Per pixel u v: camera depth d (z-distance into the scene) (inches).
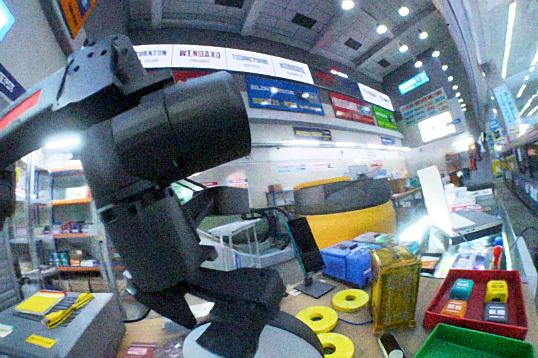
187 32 228.17
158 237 3.68
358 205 45.78
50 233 55.94
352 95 333.11
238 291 3.17
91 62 2.96
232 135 3.85
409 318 6.59
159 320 12.46
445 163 288.78
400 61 331.19
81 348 3.96
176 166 3.81
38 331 2.95
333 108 306.66
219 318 3.21
